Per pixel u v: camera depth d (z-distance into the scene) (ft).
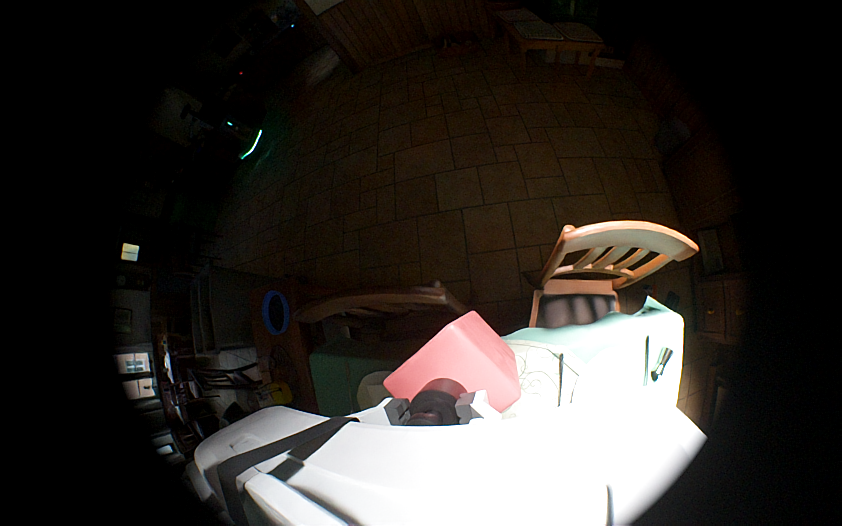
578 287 2.324
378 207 4.995
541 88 4.193
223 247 7.557
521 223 4.058
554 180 3.936
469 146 4.560
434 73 5.229
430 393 0.394
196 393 5.772
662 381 1.072
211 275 2.606
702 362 2.116
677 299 2.193
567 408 0.183
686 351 2.390
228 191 8.331
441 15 4.073
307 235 5.581
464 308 2.308
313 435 0.207
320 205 5.580
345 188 5.385
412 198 4.776
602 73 3.619
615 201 3.462
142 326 5.644
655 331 1.199
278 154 6.906
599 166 3.625
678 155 2.212
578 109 3.846
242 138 6.398
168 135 4.691
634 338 1.275
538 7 2.636
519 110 4.315
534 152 4.116
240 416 3.088
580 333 1.681
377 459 0.180
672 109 2.358
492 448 0.166
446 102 4.916
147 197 6.192
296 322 2.464
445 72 5.119
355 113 5.841
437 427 0.239
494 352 0.569
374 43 5.067
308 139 6.363
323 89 6.892
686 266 2.664
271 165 6.949
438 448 0.189
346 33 4.358
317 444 0.210
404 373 0.519
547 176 3.992
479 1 3.417
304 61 8.864
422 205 4.686
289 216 5.965
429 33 4.861
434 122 4.913
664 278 2.891
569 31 2.478
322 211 5.521
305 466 0.166
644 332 1.244
